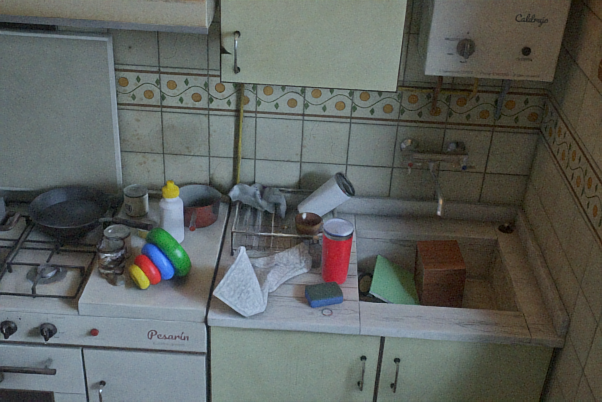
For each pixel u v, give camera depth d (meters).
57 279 2.204
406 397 2.223
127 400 2.246
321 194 2.385
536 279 2.280
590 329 1.896
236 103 2.399
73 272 2.241
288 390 2.225
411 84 2.346
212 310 2.091
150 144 2.483
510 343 2.075
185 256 2.104
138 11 1.797
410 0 2.216
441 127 2.417
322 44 1.959
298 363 2.171
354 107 2.391
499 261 2.439
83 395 2.242
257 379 2.207
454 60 2.067
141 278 2.085
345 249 2.149
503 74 2.082
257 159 2.499
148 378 2.199
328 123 2.422
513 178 2.500
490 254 2.507
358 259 2.536
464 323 2.098
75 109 2.397
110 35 2.273
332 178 2.379
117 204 2.574
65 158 2.480
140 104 2.411
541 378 2.167
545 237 2.286
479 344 2.113
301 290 2.187
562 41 2.240
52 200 2.481
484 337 2.067
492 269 2.522
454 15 2.004
